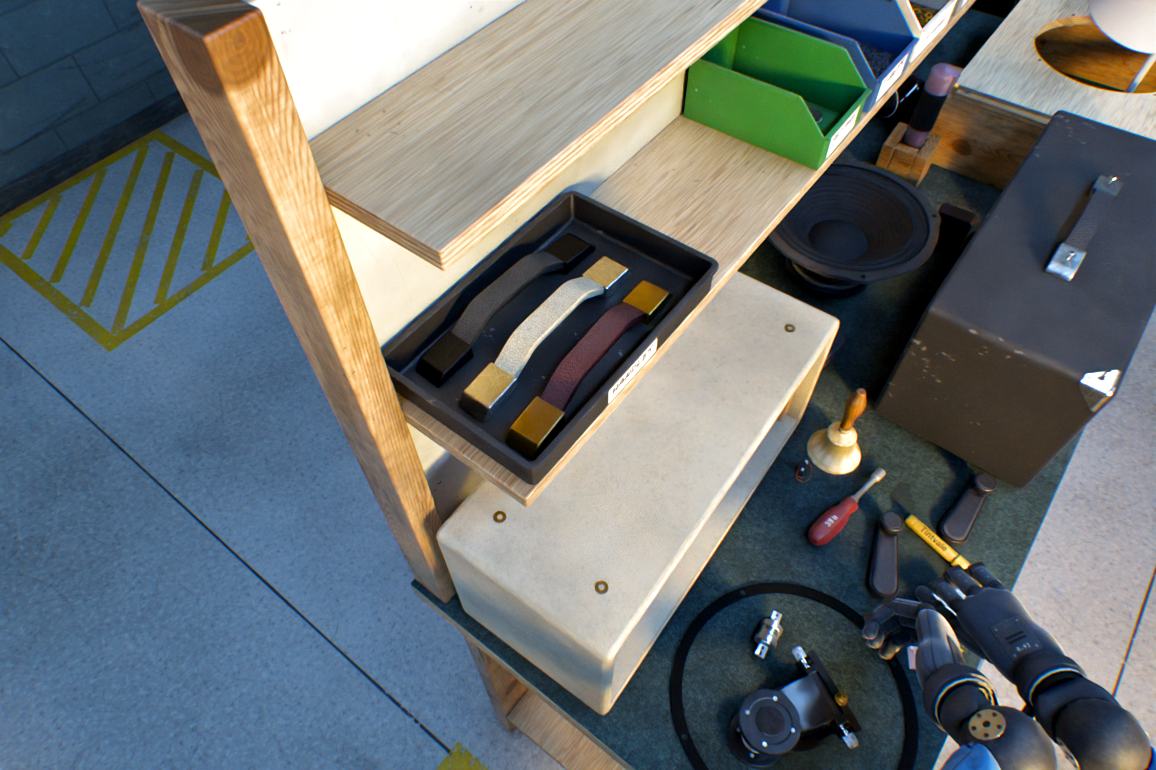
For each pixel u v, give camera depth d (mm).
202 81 422
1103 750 689
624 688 977
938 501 1123
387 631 1934
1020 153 1456
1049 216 1095
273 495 2174
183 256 2769
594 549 825
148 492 2190
